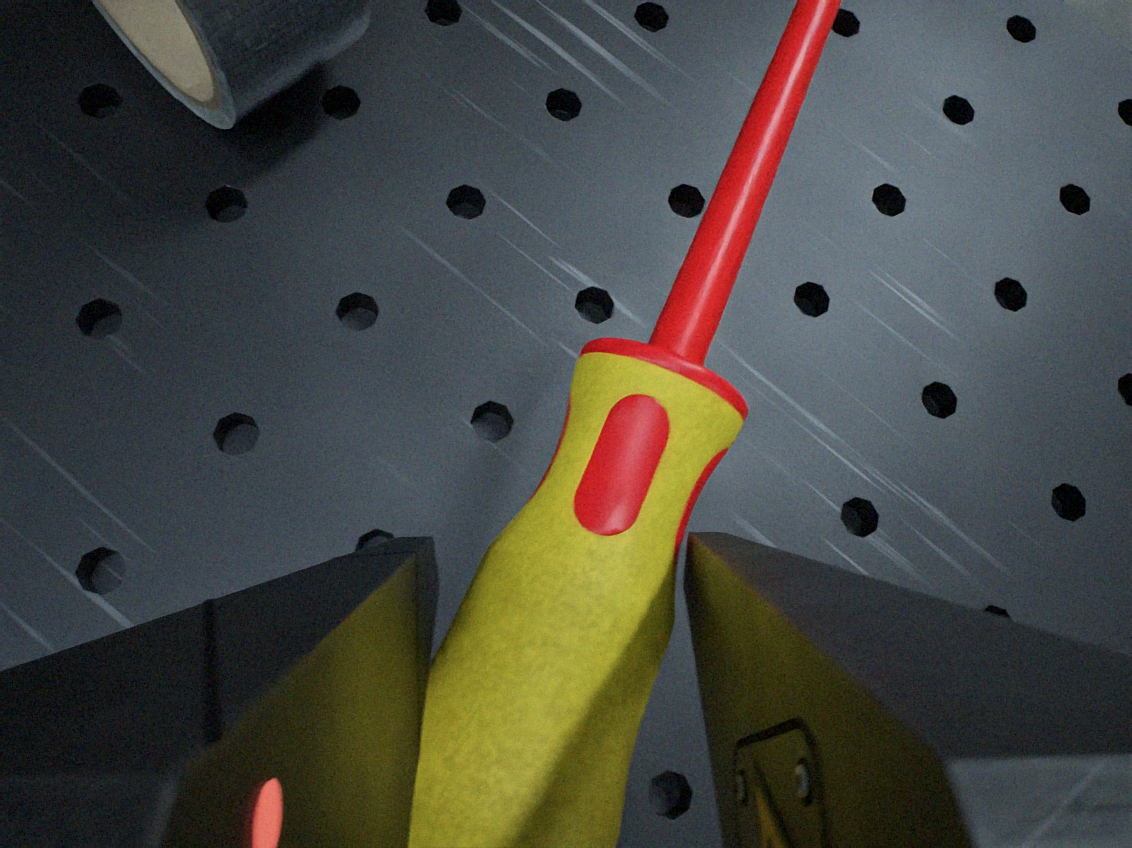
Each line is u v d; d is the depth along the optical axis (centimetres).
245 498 25.5
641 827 24.7
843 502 28.2
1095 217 32.7
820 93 32.3
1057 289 31.6
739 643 9.5
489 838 11.1
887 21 33.7
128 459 25.3
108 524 24.7
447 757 11.5
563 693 11.8
